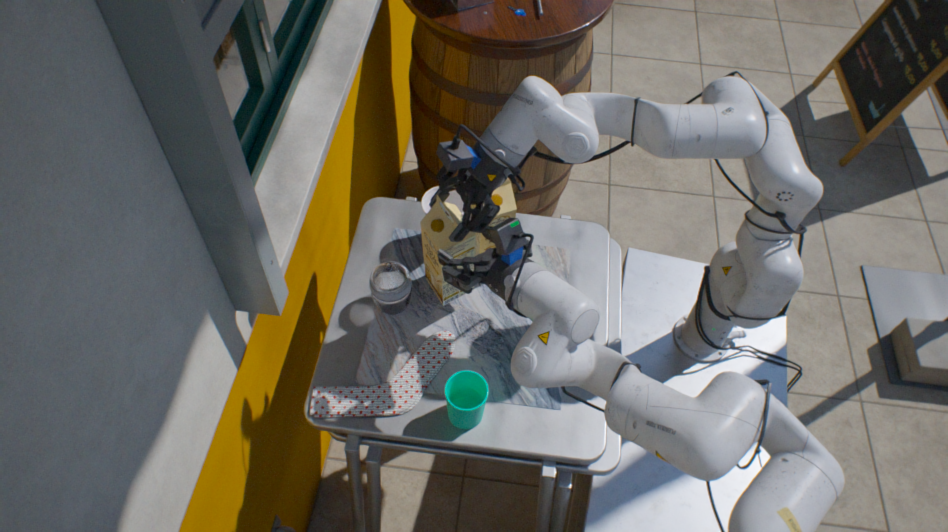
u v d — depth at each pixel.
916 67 2.579
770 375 1.582
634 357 1.596
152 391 0.972
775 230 1.253
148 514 1.003
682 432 0.830
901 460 2.118
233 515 1.345
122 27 0.768
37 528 0.755
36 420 0.732
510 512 1.982
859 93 2.843
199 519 1.185
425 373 1.348
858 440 2.151
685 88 3.096
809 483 0.821
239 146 0.964
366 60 1.968
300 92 1.573
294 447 1.710
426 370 1.352
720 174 2.794
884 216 2.700
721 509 1.401
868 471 2.094
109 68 0.785
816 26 3.406
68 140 0.730
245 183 1.001
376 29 2.044
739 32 3.353
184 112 0.860
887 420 2.194
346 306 1.442
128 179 0.850
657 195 2.715
